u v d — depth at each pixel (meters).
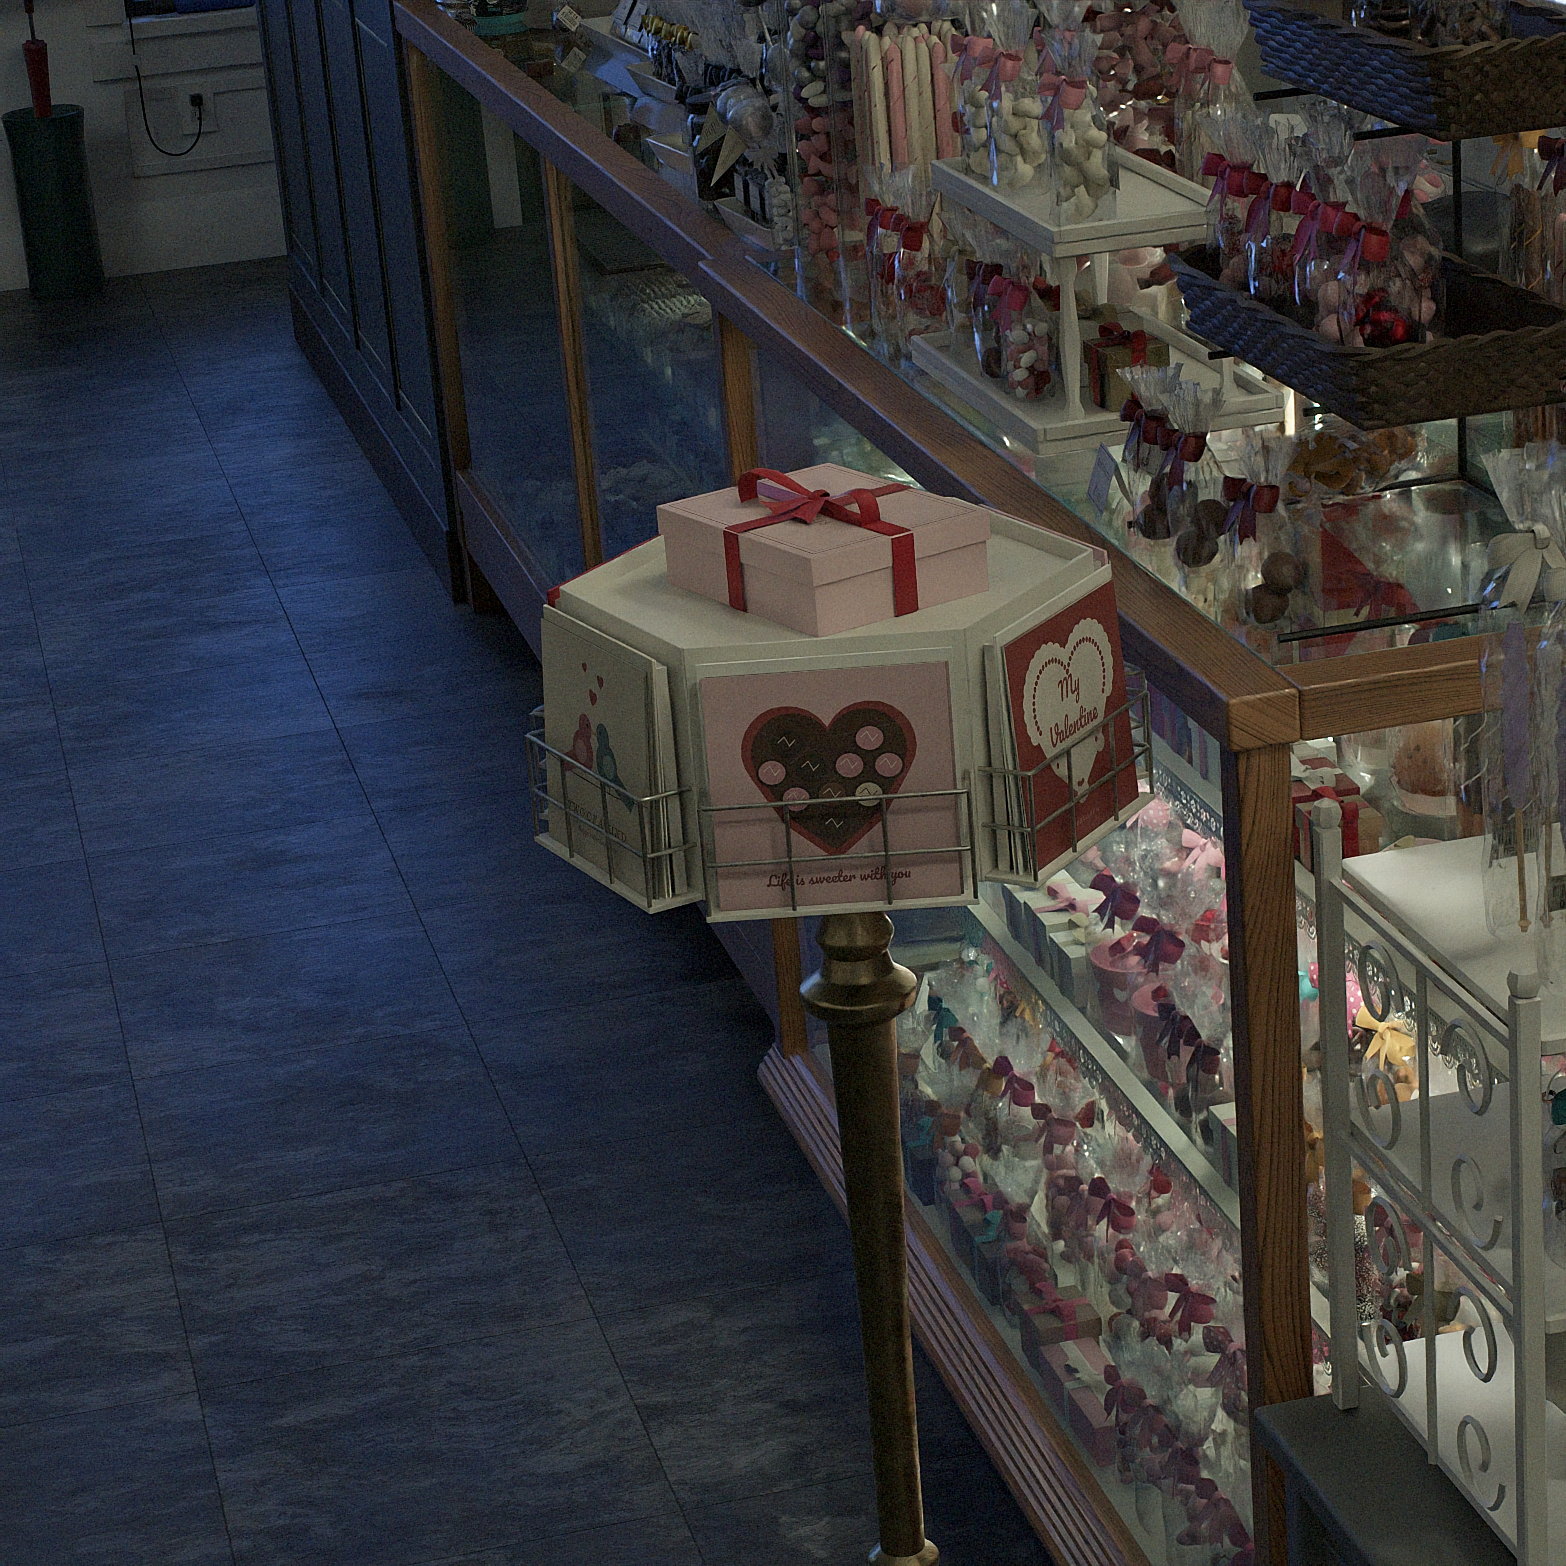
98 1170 4.266
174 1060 4.547
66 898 5.103
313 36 7.102
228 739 5.694
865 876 2.182
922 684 2.150
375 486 7.044
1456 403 2.355
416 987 4.704
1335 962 2.319
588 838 2.281
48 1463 3.638
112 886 5.133
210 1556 3.451
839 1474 3.499
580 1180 4.139
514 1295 3.893
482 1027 4.566
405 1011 4.633
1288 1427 2.409
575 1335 3.799
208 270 9.113
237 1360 3.807
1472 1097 2.371
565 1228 4.030
